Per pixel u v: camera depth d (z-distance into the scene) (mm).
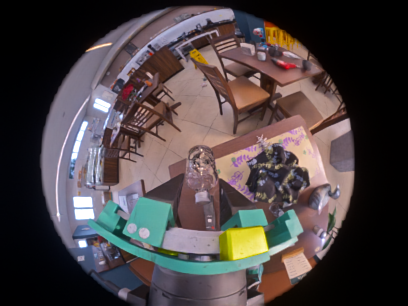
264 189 269
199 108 1417
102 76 1578
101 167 2313
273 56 238
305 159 210
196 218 391
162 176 1554
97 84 1652
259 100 588
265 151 293
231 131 1122
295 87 644
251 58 352
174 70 1943
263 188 272
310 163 195
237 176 343
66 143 1195
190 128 1429
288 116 475
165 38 1409
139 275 394
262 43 227
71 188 1560
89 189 2559
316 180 169
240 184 332
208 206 360
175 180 95
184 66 2061
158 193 69
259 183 278
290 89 703
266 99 580
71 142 1722
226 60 1339
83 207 1904
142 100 977
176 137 1536
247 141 343
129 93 826
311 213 152
